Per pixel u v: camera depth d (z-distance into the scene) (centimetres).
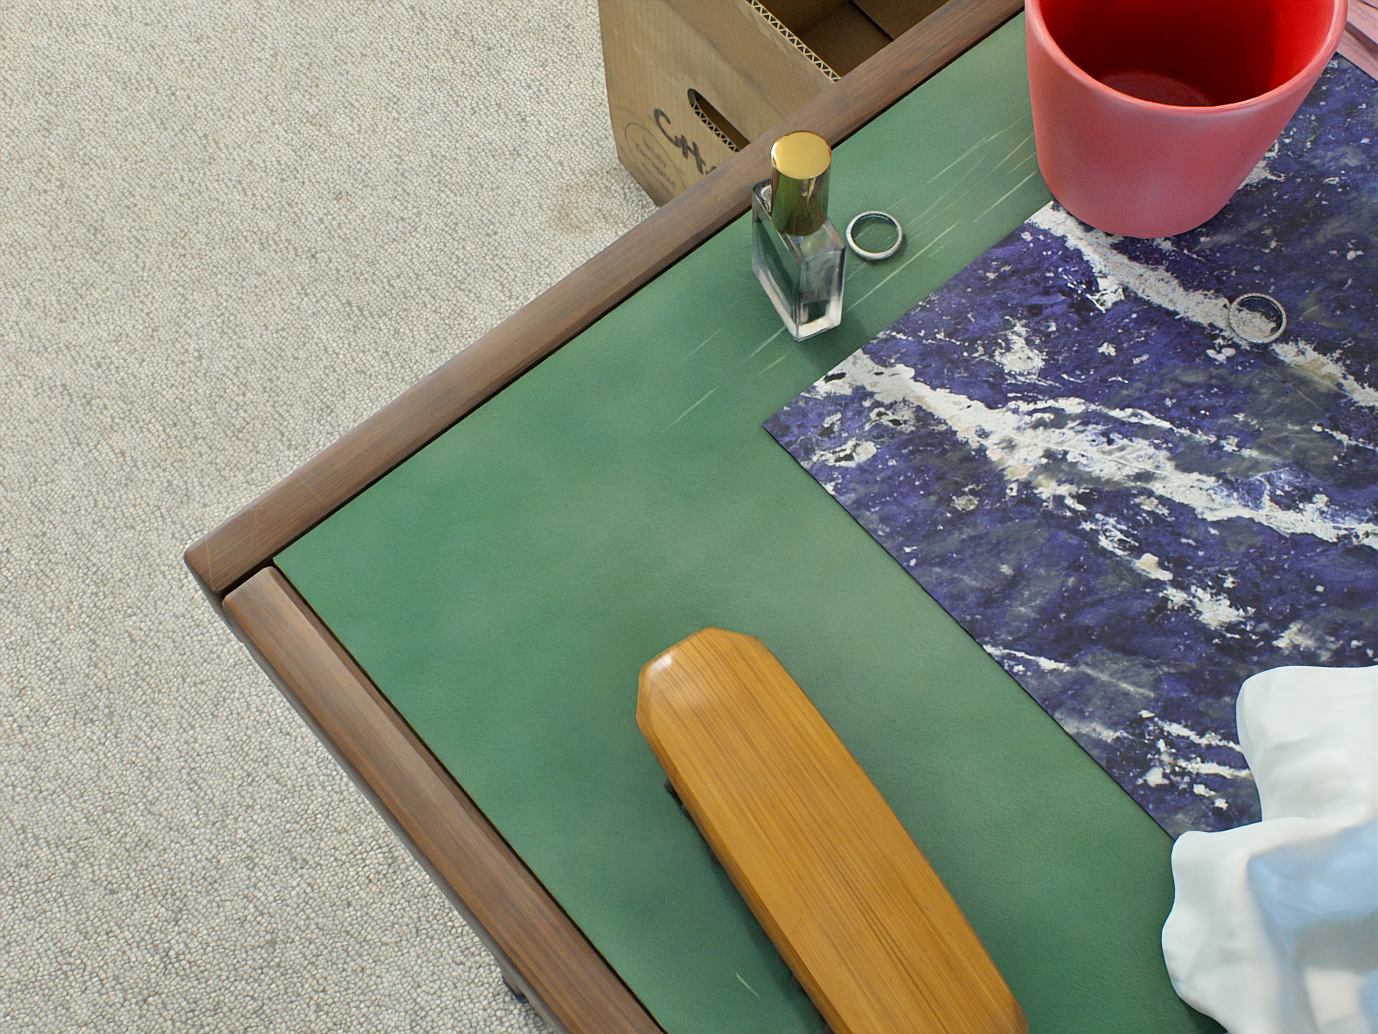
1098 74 76.1
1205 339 72.0
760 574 68.5
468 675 67.1
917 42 78.2
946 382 71.4
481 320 153.9
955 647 67.1
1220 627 67.0
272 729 139.4
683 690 61.7
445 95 163.5
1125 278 73.2
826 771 60.1
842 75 162.6
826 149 65.4
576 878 63.9
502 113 162.6
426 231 157.6
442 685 66.9
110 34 167.2
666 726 61.2
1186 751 65.1
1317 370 71.3
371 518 69.8
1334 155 75.4
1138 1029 61.3
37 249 157.8
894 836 59.2
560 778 65.4
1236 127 65.6
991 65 77.8
